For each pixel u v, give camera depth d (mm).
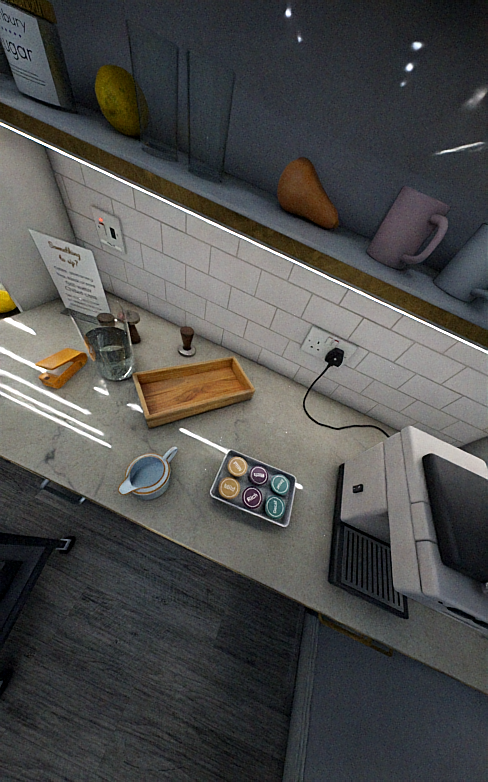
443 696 513
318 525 502
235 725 838
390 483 397
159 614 957
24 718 730
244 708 868
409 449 391
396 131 346
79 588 938
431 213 287
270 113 377
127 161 311
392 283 304
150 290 718
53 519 1047
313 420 686
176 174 321
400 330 539
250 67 351
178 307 728
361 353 617
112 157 313
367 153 371
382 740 585
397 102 328
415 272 374
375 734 605
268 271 549
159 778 733
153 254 624
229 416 613
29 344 575
